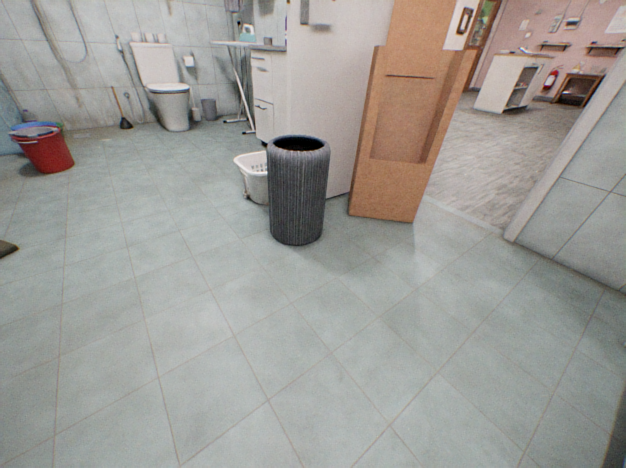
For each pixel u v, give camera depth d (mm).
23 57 2318
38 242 1254
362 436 677
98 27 2494
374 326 948
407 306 1029
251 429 680
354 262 1229
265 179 1498
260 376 789
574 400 770
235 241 1323
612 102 990
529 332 954
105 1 2437
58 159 1872
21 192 1640
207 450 641
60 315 933
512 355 878
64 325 901
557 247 1270
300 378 789
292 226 1234
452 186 1981
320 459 636
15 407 698
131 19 2599
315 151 1047
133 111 2987
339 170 1646
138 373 782
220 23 3052
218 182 1873
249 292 1055
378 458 642
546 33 5806
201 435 665
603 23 5140
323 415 712
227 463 623
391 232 1445
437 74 1293
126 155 2231
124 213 1492
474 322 980
